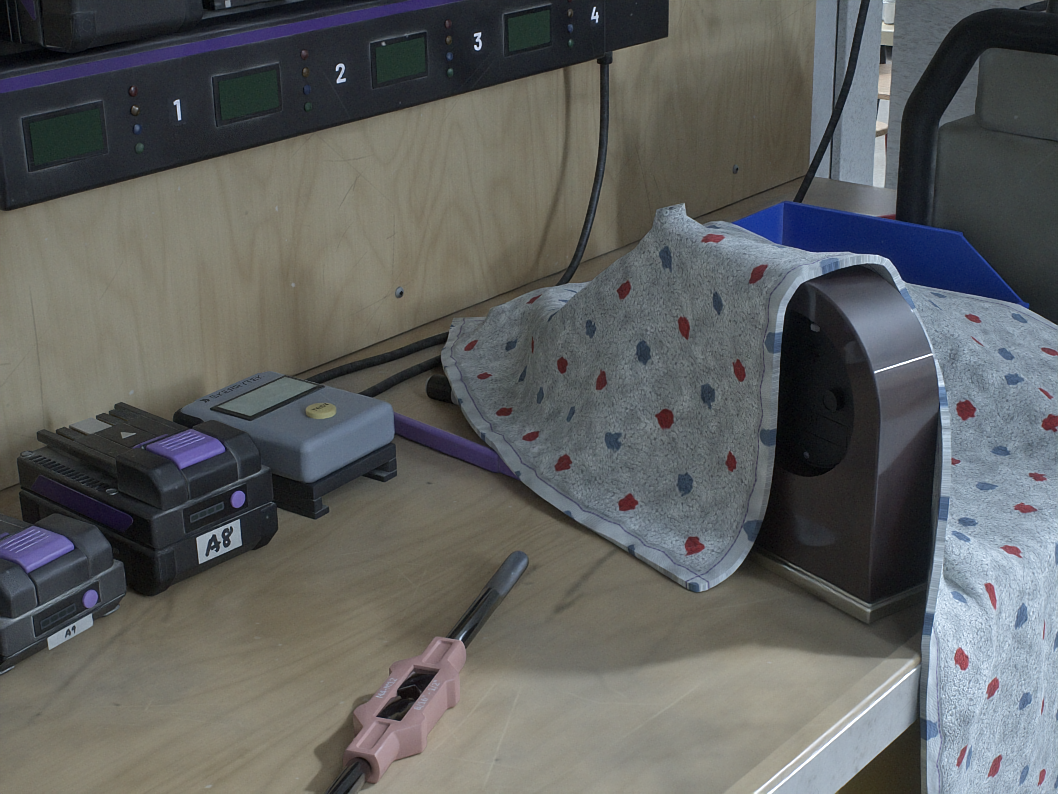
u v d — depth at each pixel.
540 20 1.073
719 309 0.807
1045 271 1.073
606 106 1.201
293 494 0.890
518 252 1.223
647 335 0.855
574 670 0.743
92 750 0.692
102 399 0.963
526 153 1.205
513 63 1.064
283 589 0.817
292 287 1.058
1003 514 0.864
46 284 0.917
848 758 0.712
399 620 0.787
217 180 0.993
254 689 0.733
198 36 0.870
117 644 0.771
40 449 0.864
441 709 0.708
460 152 1.151
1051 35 1.010
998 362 0.963
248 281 1.029
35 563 0.748
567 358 0.919
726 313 0.802
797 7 1.438
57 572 0.752
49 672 0.750
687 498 0.842
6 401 0.914
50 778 0.675
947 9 1.542
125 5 0.786
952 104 1.566
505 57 1.057
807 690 0.724
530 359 0.978
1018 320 1.032
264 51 0.906
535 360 0.961
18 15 0.798
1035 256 1.075
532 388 0.969
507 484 0.922
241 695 0.729
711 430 0.830
